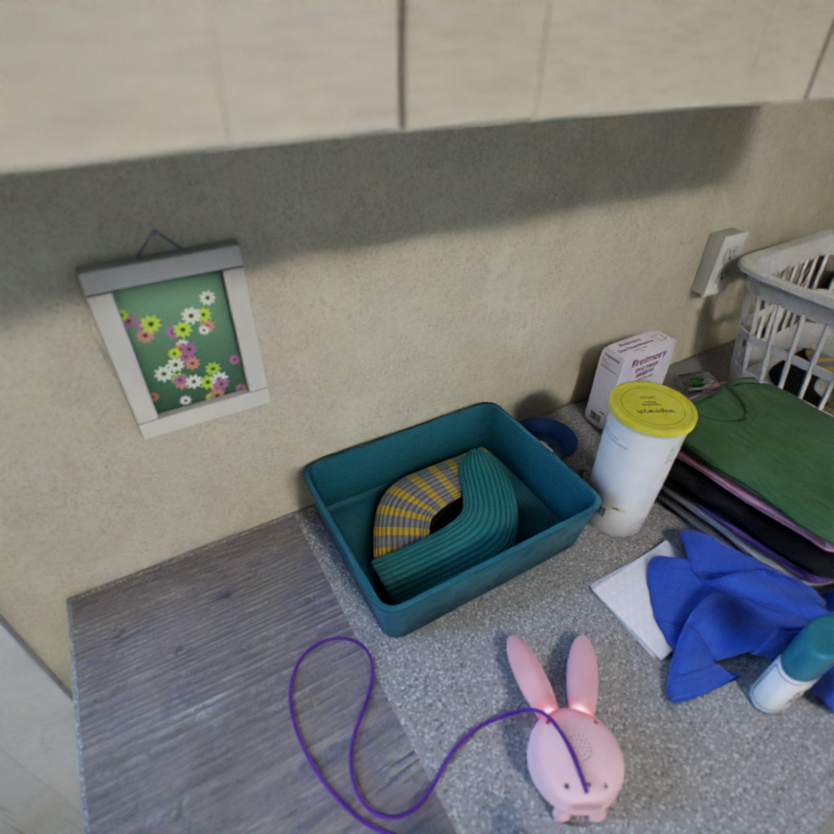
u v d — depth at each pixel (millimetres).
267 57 177
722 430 731
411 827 471
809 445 708
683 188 815
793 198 996
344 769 507
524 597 662
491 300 740
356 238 582
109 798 482
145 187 453
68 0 144
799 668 495
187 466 635
